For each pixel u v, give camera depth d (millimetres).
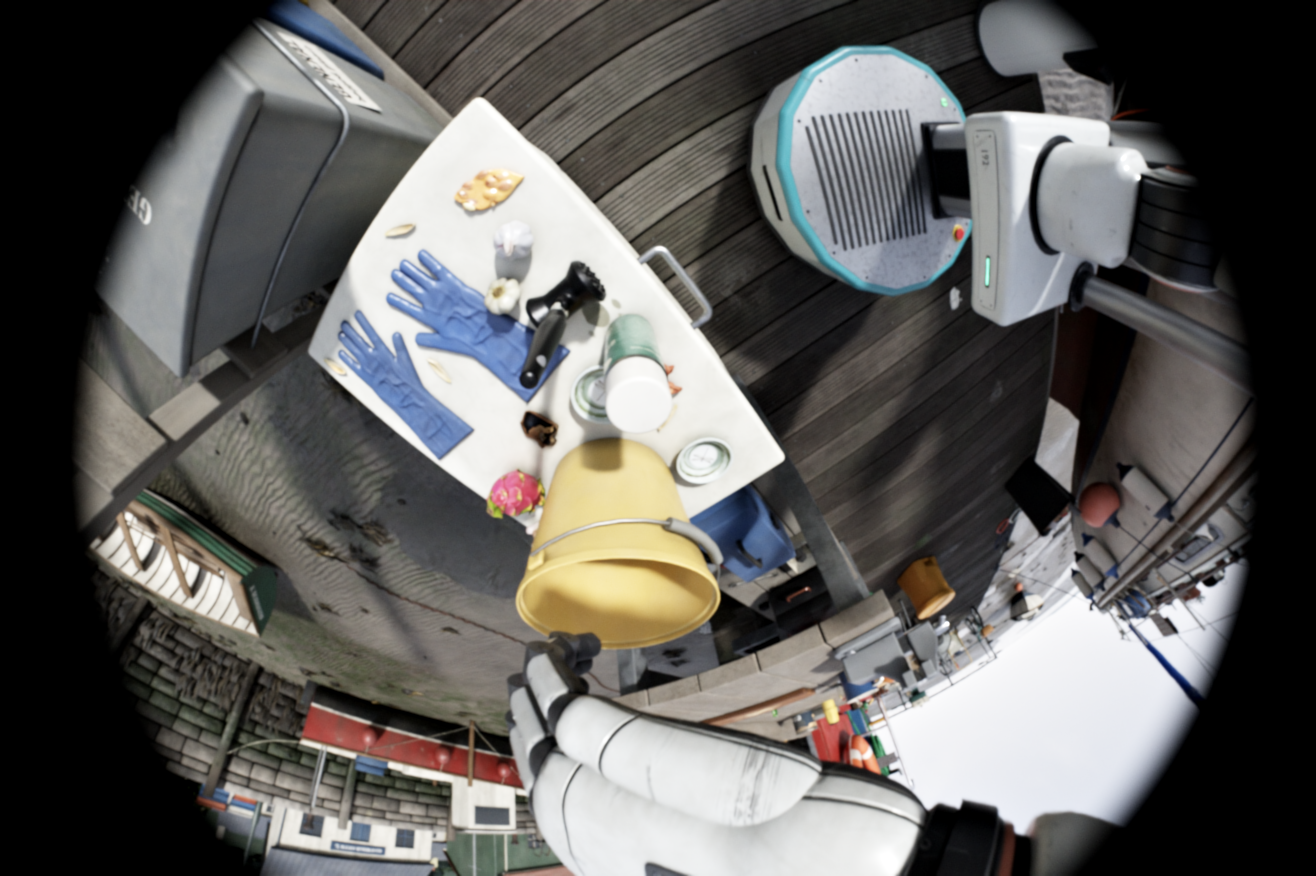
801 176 563
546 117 601
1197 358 133
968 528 2211
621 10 437
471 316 417
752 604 1600
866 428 1358
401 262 348
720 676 551
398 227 322
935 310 1047
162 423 173
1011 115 170
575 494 467
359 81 257
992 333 1123
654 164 723
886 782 61
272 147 136
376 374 435
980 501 1986
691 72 568
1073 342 1635
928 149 496
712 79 580
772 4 432
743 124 665
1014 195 228
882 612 453
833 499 1606
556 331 284
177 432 192
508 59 479
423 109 480
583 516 425
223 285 191
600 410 534
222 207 129
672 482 569
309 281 387
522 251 359
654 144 688
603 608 570
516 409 524
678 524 414
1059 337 1743
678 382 535
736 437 612
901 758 1415
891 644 481
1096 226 170
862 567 2137
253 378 325
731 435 608
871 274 707
